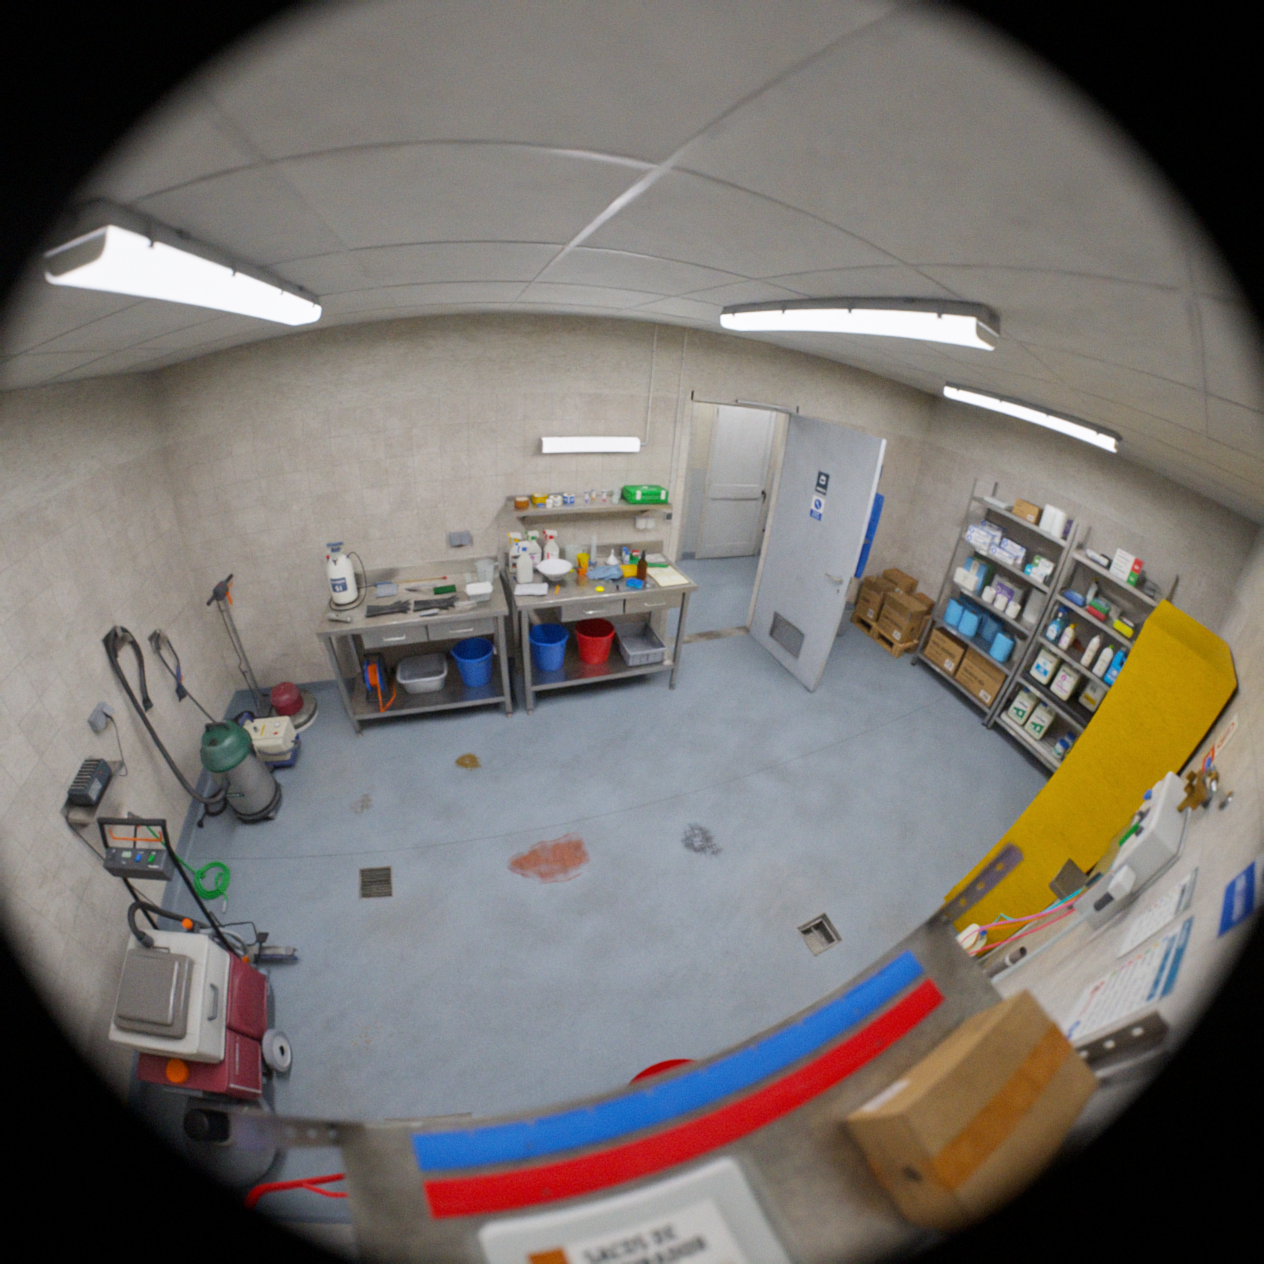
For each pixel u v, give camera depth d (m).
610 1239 0.154
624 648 3.364
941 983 0.415
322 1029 1.150
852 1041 0.367
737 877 2.161
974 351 1.226
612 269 1.222
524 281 1.432
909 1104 0.214
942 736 3.136
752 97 0.261
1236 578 1.213
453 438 2.613
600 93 0.282
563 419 2.801
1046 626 2.890
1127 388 0.698
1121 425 1.146
